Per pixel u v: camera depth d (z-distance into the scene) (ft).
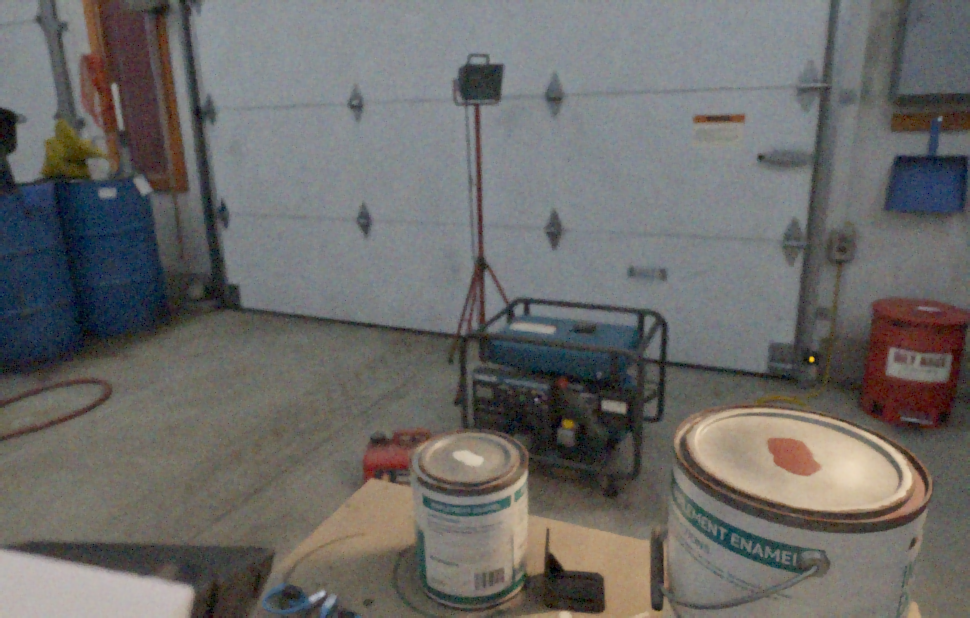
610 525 6.242
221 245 13.532
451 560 1.884
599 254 9.995
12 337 10.400
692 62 8.756
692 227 9.310
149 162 14.016
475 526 1.843
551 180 10.015
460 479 1.852
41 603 0.260
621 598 1.948
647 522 6.267
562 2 9.266
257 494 6.946
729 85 8.639
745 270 9.155
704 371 9.725
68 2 13.664
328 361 10.611
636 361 6.204
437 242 11.145
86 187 11.471
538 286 10.562
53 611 0.257
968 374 8.434
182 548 0.417
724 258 9.233
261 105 11.974
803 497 1.348
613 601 1.937
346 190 11.661
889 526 1.265
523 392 6.911
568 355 6.728
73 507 6.818
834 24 8.110
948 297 8.379
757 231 8.957
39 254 10.520
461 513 1.833
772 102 8.477
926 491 1.355
